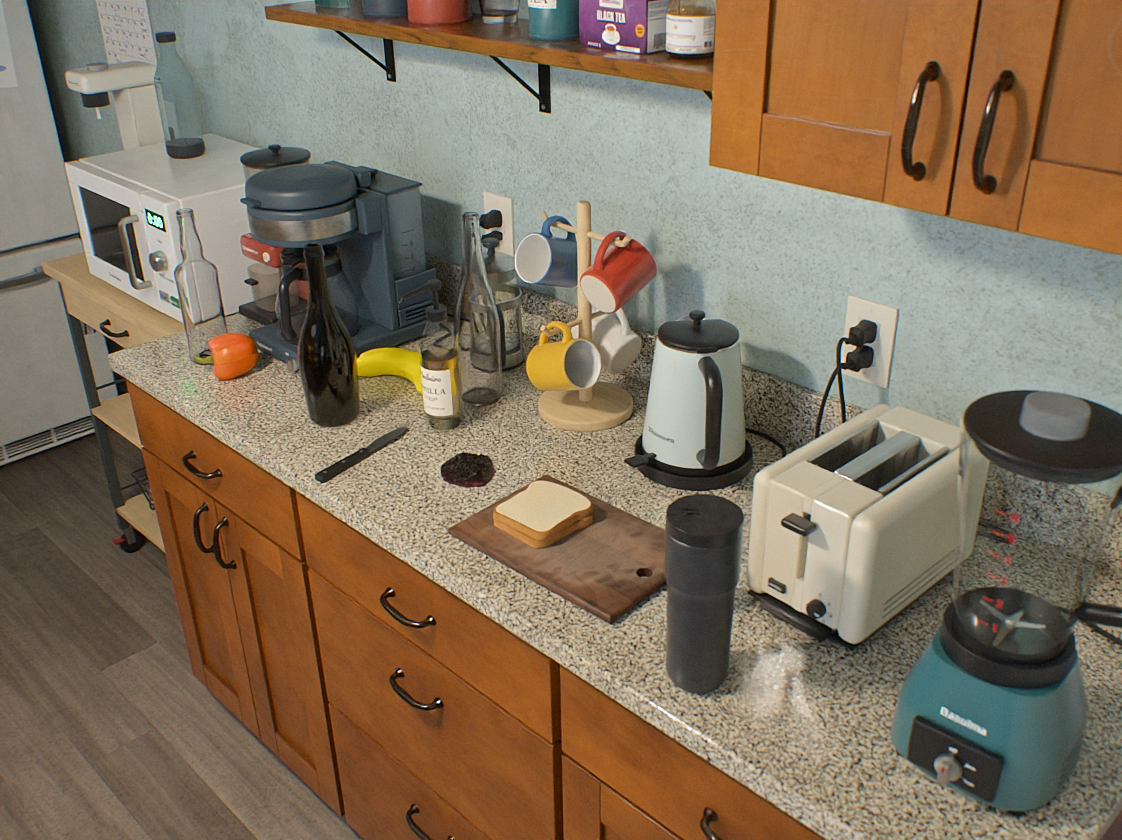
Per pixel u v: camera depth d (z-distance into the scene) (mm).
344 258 2083
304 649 1936
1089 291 1327
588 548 1452
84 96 2535
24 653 2712
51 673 2644
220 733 2454
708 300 1771
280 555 1869
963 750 1041
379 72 2190
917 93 1021
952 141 1043
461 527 1502
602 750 1352
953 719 1051
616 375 1956
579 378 1759
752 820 1185
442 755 1682
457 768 1660
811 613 1272
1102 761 1120
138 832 2210
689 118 1672
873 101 1096
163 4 2729
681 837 1294
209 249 2244
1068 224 992
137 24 2851
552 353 1707
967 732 1048
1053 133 981
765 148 1198
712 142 1247
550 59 1575
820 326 1630
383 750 1840
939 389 1522
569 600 1366
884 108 1090
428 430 1784
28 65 3126
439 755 1690
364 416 1832
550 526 1453
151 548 3113
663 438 1599
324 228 1879
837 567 1236
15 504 3337
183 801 2280
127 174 2339
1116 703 1195
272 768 2357
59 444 3622
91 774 2351
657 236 1803
